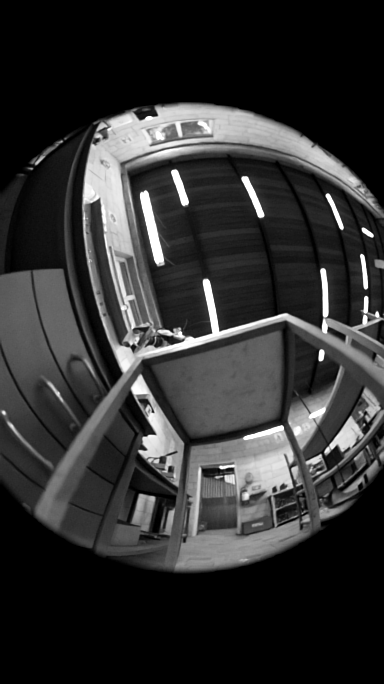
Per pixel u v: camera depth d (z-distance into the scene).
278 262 2.562
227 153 1.383
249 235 2.445
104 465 0.255
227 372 0.396
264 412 0.443
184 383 0.422
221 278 2.857
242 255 2.631
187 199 2.261
